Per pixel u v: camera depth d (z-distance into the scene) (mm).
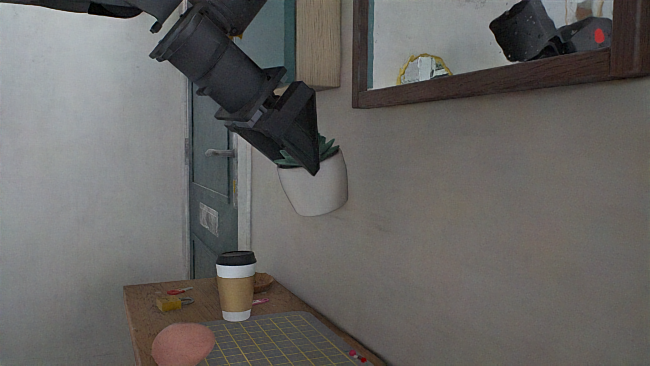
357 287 811
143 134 2336
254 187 1318
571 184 444
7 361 2187
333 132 879
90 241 2281
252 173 1332
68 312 2267
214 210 1754
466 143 567
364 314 792
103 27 2239
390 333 723
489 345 541
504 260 518
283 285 1132
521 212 496
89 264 2287
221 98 574
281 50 820
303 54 821
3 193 2136
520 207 497
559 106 453
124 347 2372
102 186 2284
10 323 2181
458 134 579
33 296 2208
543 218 472
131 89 2302
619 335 406
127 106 2301
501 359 525
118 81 2278
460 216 579
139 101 2319
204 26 541
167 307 910
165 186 2391
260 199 1273
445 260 606
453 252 592
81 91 2223
